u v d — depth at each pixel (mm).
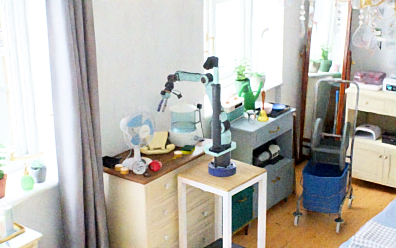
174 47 4634
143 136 4032
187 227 4411
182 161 4203
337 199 5089
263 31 5663
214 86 3873
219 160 4100
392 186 5626
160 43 4508
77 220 3930
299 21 5969
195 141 4448
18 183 3943
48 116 4092
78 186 3866
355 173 5799
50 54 3680
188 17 4697
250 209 4985
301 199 5632
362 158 5730
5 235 3473
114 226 4207
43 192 3995
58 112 3790
